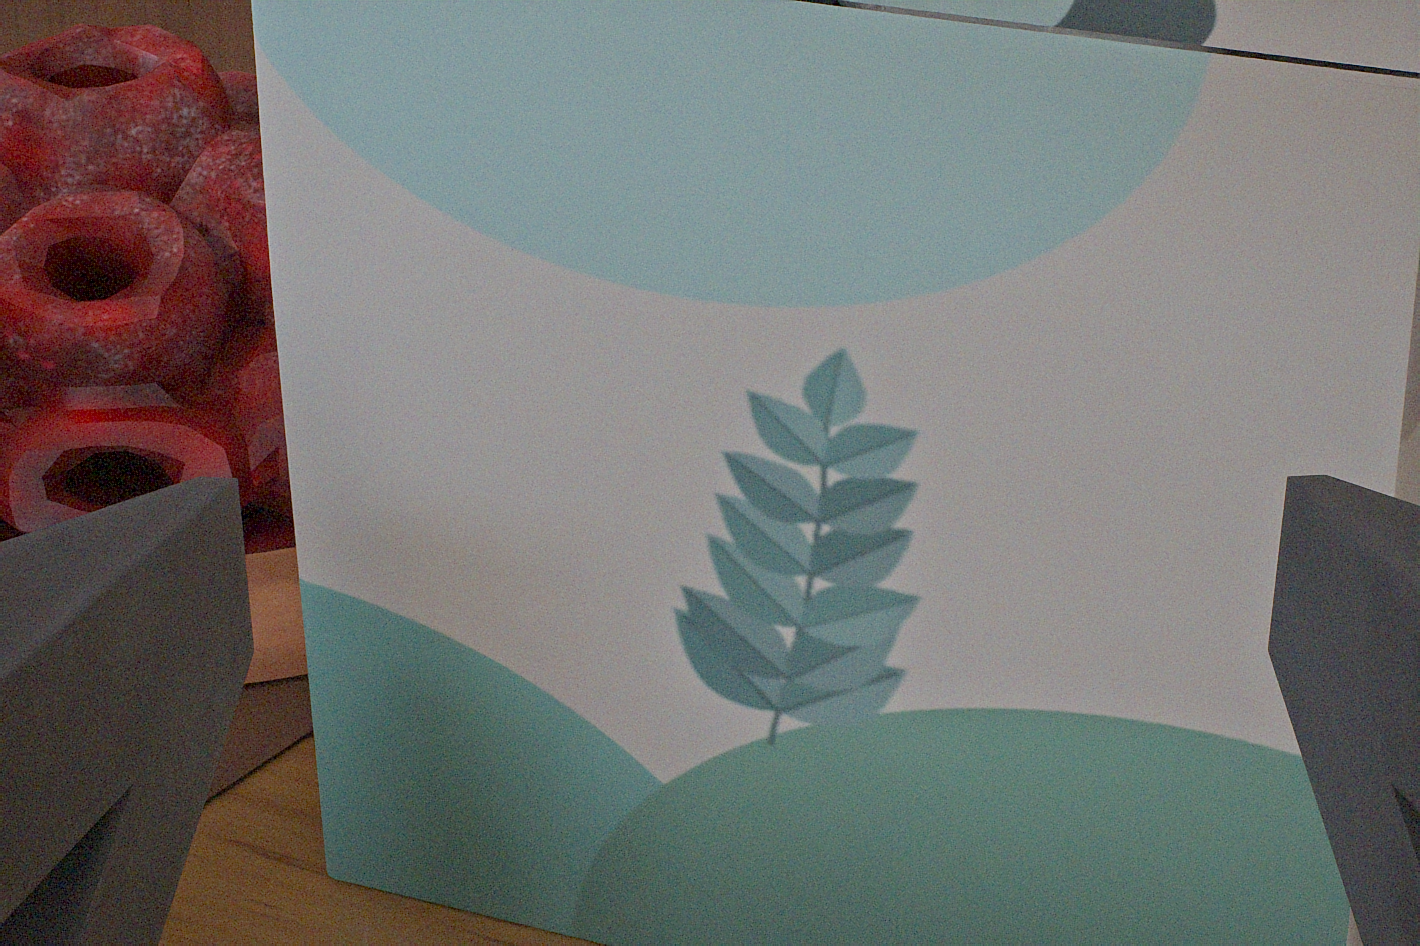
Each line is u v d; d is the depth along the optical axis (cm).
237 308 44.4
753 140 33.0
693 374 34.5
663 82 33.1
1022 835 35.7
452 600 37.3
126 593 12.8
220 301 43.4
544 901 38.9
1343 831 13.8
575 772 37.8
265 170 35.6
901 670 35.3
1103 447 33.0
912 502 34.2
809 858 37.0
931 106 32.1
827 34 32.2
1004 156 32.0
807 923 37.5
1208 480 32.7
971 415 33.4
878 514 34.4
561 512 36.1
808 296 33.6
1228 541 33.0
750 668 36.0
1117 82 31.2
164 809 13.6
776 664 35.9
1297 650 14.3
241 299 44.4
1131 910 35.6
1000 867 36.0
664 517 35.5
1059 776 35.1
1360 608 13.3
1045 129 31.7
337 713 38.8
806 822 36.8
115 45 45.2
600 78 33.4
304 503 37.5
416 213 35.0
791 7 32.2
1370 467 32.0
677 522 35.5
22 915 12.6
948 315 33.0
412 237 35.2
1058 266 32.3
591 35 33.2
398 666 38.1
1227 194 31.3
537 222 34.5
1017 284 32.6
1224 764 34.2
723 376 34.4
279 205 35.7
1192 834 34.8
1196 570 33.3
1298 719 14.4
